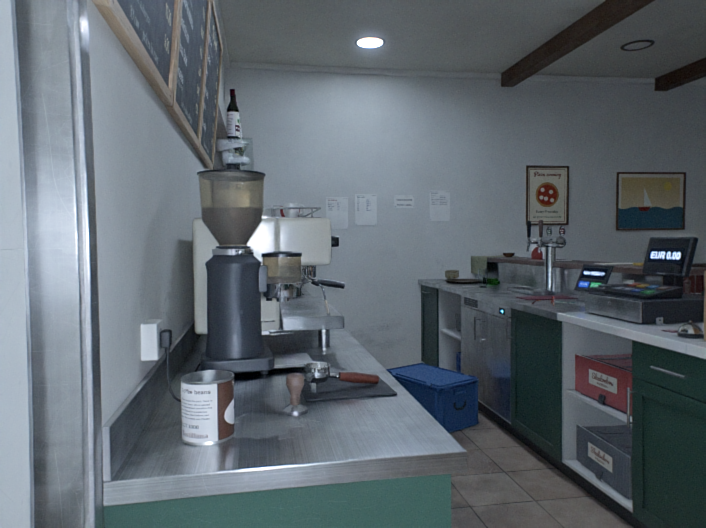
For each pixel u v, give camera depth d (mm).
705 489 2004
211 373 1146
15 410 743
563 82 5558
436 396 3624
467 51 4751
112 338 1015
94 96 936
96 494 871
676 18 4153
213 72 2770
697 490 2040
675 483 2143
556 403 2946
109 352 994
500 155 5474
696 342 2042
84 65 847
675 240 2651
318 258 1931
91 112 875
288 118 5096
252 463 963
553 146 5569
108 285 994
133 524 917
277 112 5077
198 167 2567
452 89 5360
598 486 2639
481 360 3917
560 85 5553
